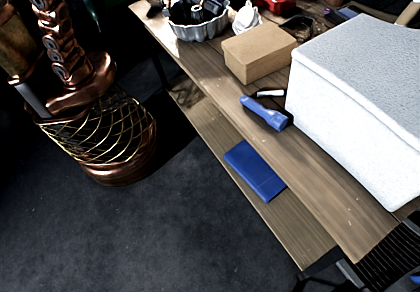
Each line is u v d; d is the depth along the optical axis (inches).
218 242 50.84
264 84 31.15
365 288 39.69
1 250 57.41
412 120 15.16
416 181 15.83
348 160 22.01
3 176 71.43
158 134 61.69
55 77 47.14
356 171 21.73
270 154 25.47
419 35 19.55
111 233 55.78
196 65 35.54
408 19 30.94
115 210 58.82
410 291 38.94
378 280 40.08
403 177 16.70
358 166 21.14
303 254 39.93
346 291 41.38
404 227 43.92
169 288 47.49
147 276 49.40
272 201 45.77
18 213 62.80
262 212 44.96
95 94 45.18
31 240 57.66
